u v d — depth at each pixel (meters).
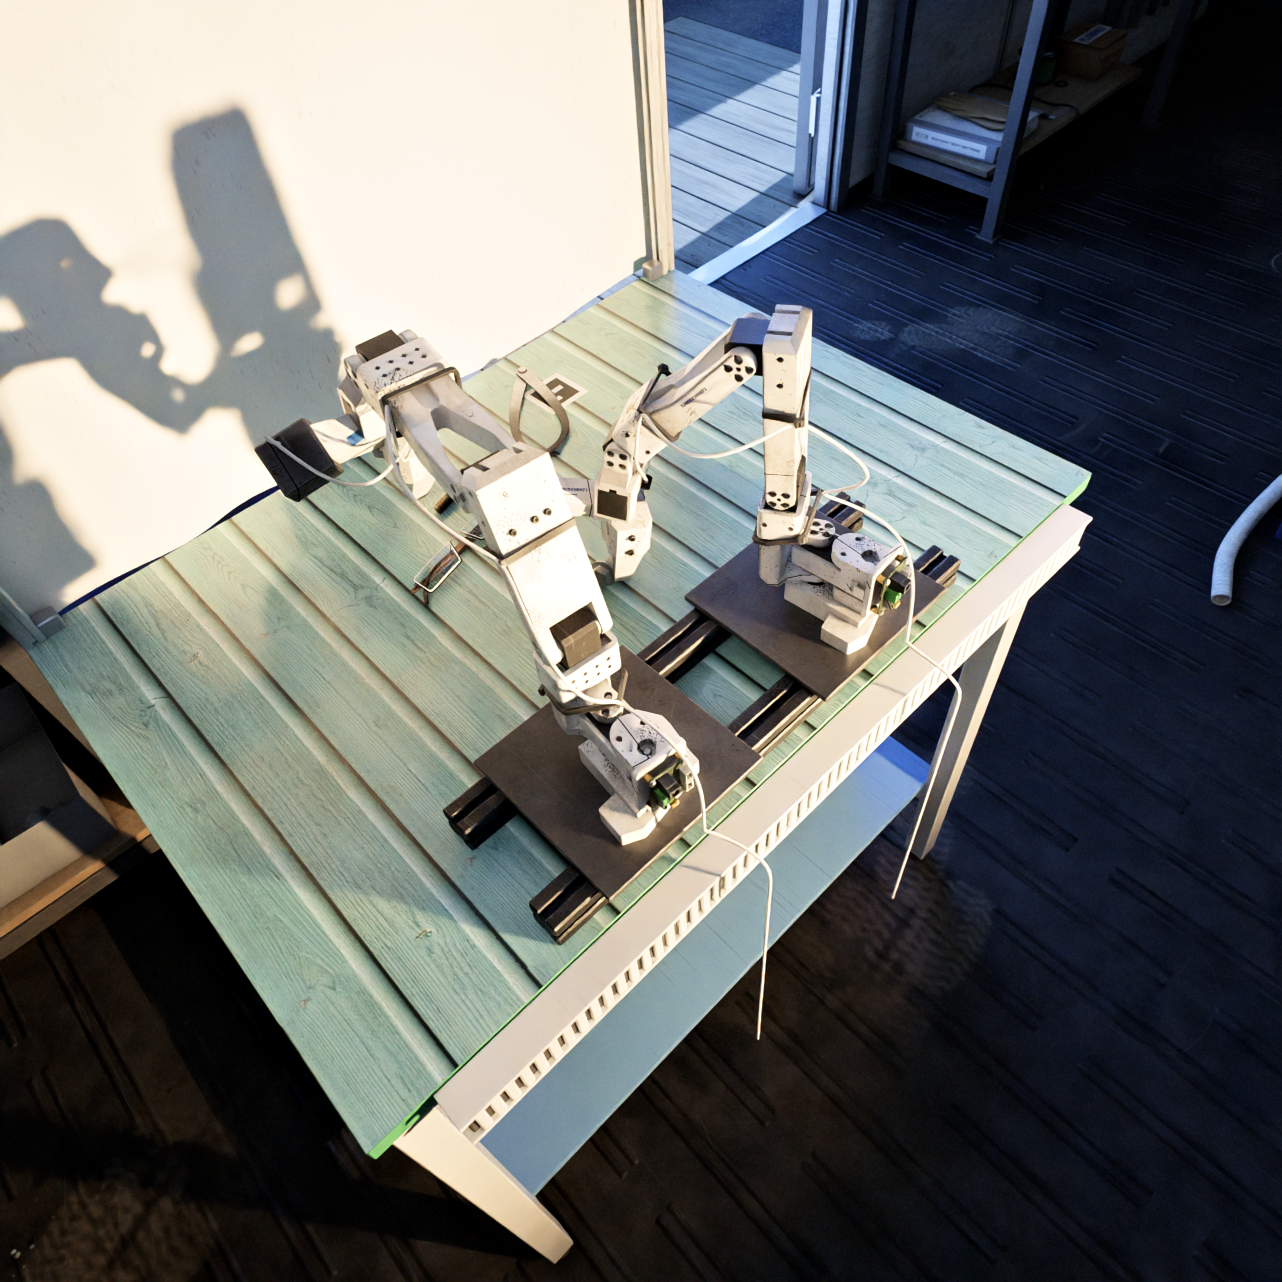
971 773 1.670
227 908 0.708
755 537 0.750
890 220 2.839
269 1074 1.444
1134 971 1.443
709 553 0.897
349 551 0.935
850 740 0.761
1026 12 3.033
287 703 0.824
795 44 3.685
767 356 0.611
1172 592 1.888
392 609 0.883
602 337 1.130
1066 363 2.358
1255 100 3.108
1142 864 1.546
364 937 0.686
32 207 0.723
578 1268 1.261
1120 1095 1.341
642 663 0.776
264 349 0.909
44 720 1.580
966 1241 1.249
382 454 0.743
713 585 0.824
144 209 0.777
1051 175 2.925
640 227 1.175
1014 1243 1.244
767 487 0.698
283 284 0.890
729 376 0.632
